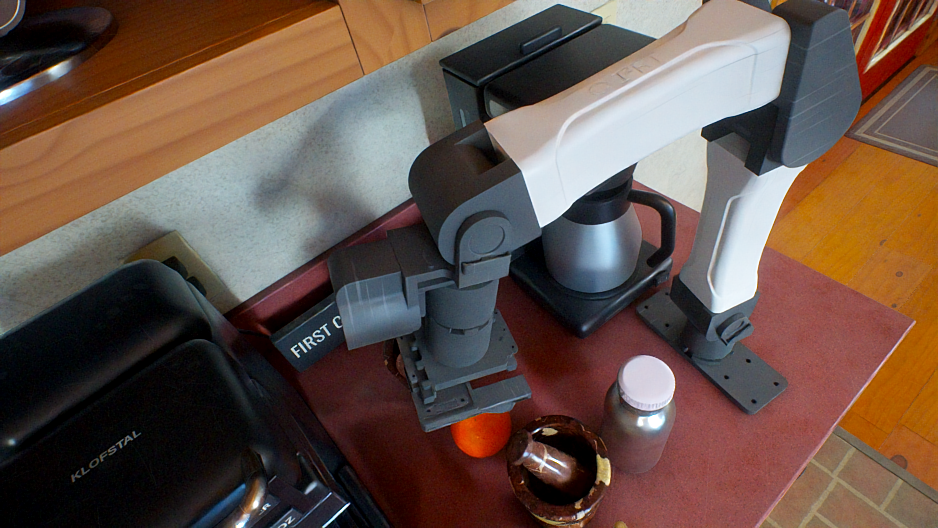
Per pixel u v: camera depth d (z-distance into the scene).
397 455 0.609
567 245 0.627
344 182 0.698
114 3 0.349
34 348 0.372
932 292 1.636
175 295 0.403
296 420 0.483
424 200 0.292
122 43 0.285
